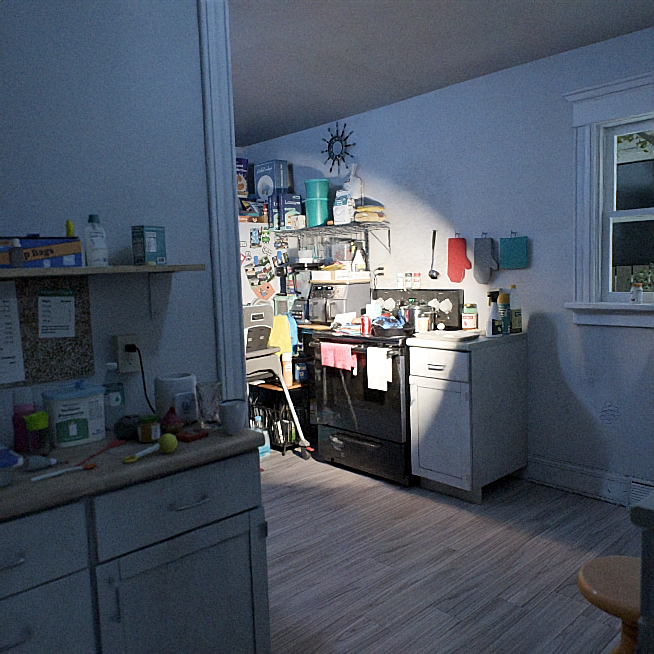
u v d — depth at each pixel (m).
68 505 1.357
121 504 1.441
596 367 3.305
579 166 3.254
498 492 3.494
